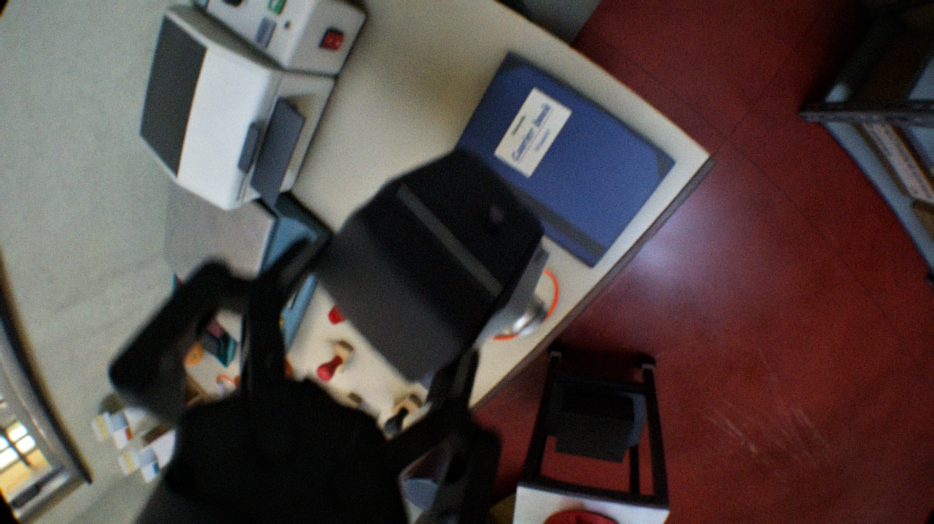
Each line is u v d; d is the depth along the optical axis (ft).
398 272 0.464
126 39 1.180
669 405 4.344
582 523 2.477
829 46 2.525
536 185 1.314
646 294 4.011
